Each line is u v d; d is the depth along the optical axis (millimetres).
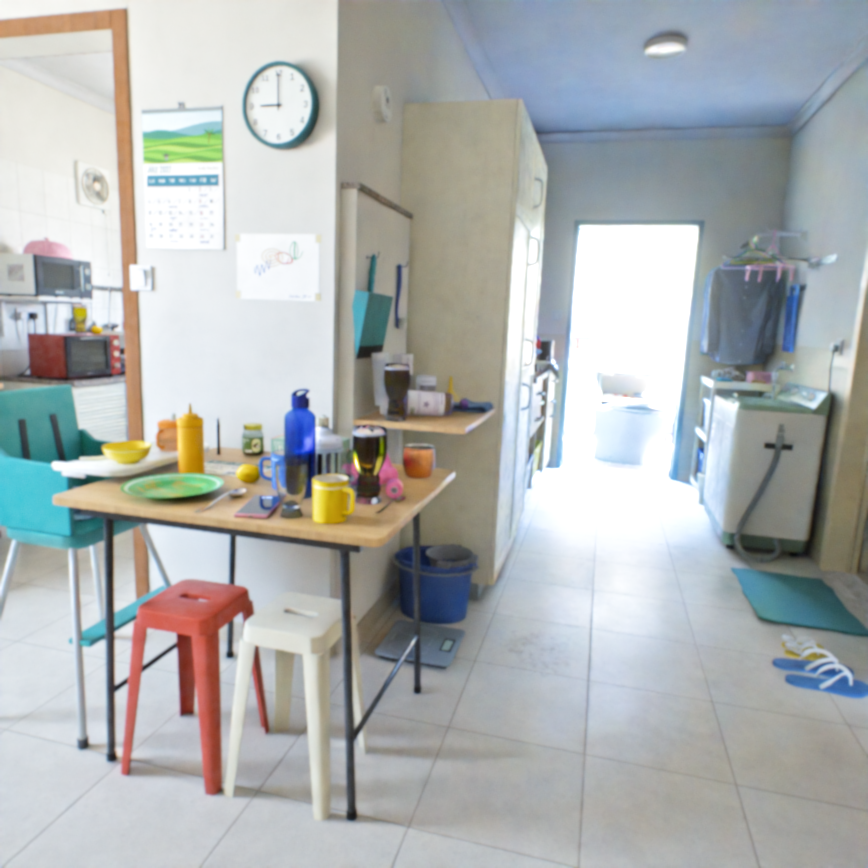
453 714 1964
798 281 4201
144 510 1462
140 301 2223
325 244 2022
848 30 3167
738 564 3365
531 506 4292
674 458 5220
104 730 1819
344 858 1421
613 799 1636
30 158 4168
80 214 4595
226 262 2118
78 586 1786
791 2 2926
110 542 1582
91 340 4112
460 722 1926
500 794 1636
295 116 1954
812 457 3388
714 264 4917
